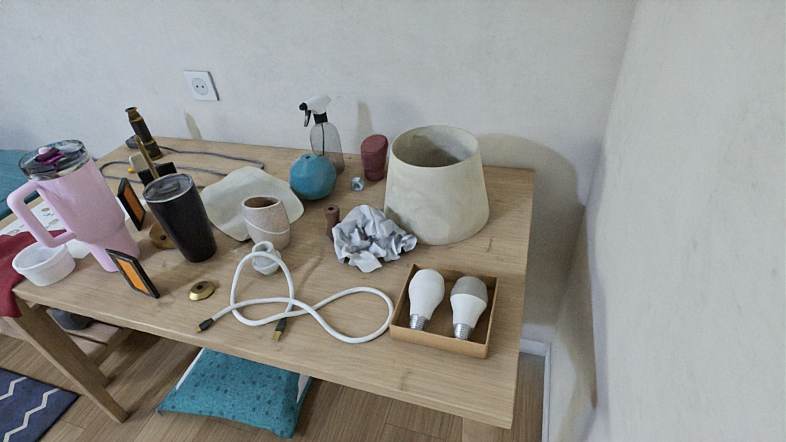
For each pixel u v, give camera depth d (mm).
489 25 854
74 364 1190
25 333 1063
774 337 252
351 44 970
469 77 932
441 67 938
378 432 1282
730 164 334
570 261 1160
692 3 468
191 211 770
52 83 1367
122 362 1564
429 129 890
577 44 826
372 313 707
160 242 885
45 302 815
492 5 830
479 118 984
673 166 461
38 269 801
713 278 337
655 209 503
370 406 1349
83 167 724
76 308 784
